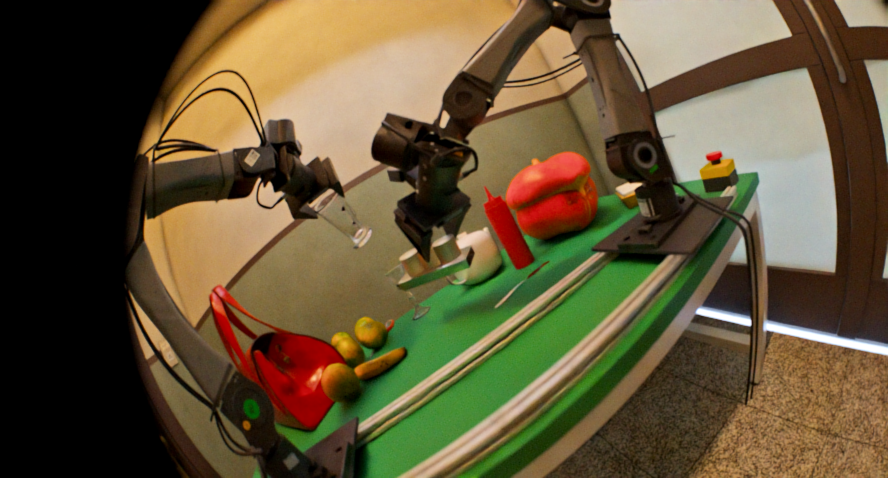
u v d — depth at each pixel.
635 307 0.253
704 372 0.899
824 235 0.548
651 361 0.273
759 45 0.407
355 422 0.242
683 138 0.869
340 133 0.708
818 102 0.360
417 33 0.774
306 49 0.520
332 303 0.755
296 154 0.312
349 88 0.688
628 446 0.779
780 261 0.756
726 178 0.444
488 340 0.325
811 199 0.548
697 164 0.884
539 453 0.190
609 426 0.900
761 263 0.529
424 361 0.390
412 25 0.752
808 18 0.206
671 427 0.764
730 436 0.600
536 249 0.703
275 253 0.618
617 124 0.322
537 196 0.589
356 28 0.622
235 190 0.172
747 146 0.670
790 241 0.686
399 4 0.687
